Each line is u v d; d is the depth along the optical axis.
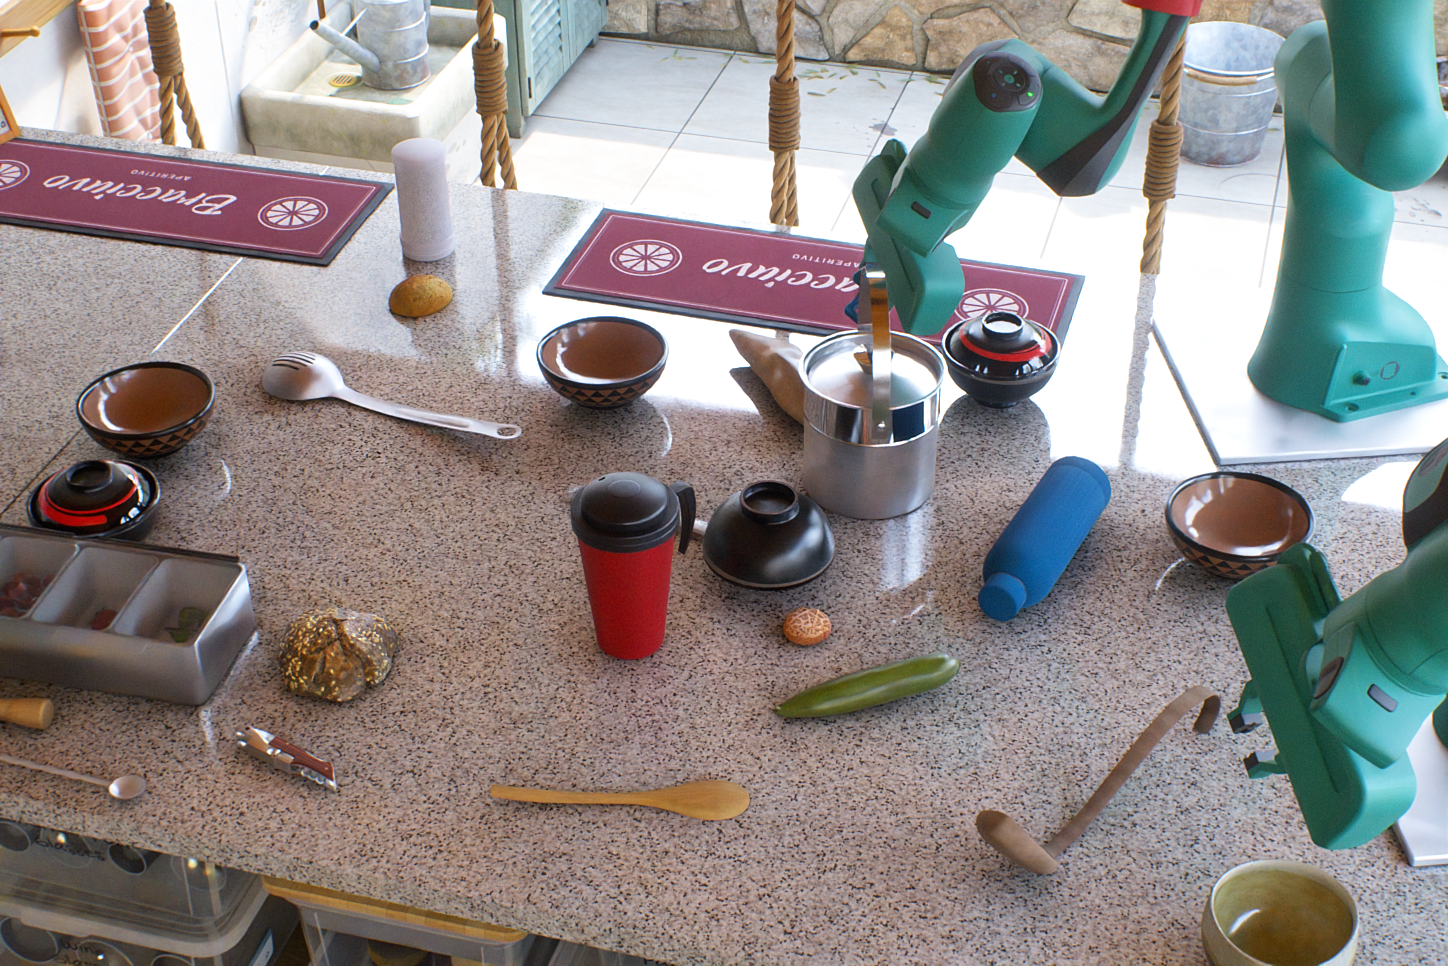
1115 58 5.101
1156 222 2.787
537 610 2.102
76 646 1.976
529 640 2.065
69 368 2.466
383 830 1.858
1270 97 4.767
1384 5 2.102
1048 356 2.348
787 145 2.879
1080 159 2.109
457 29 4.737
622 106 5.129
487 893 1.797
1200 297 2.579
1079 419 2.368
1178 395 2.406
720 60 5.337
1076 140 2.108
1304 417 2.349
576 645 2.059
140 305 2.580
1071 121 2.109
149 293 2.602
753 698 1.995
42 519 2.117
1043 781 1.903
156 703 1.994
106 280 2.629
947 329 2.515
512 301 2.581
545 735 1.956
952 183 2.105
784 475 2.285
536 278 2.625
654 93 5.186
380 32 4.513
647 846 1.841
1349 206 2.252
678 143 4.969
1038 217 4.671
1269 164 4.867
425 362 2.471
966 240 4.590
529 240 2.702
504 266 2.650
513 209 2.769
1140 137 4.980
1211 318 2.519
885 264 2.228
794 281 2.607
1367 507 2.233
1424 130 2.112
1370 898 1.787
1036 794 1.890
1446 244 4.565
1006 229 4.628
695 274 2.622
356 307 2.572
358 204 2.774
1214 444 2.309
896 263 2.208
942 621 2.085
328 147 4.414
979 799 1.885
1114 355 2.475
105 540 2.070
